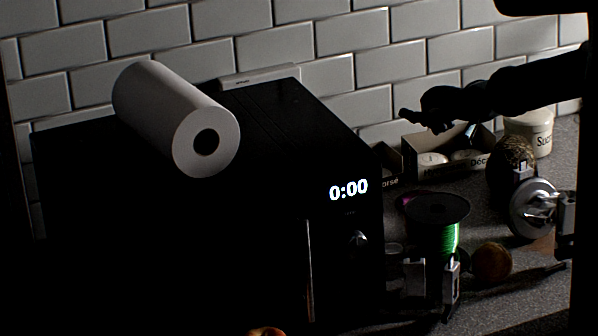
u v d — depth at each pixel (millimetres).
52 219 1732
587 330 1327
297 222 1635
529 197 1915
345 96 2178
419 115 1858
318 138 1735
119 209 1578
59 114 1982
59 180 1666
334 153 1686
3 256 1519
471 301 1803
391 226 2032
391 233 2010
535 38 2289
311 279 1650
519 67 1625
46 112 1969
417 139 2233
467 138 1711
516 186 1923
